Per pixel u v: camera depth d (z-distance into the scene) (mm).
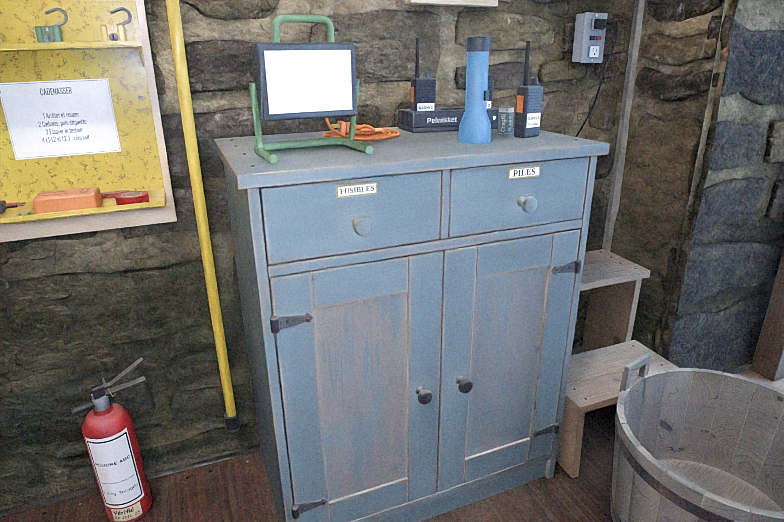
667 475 1004
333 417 1051
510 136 1160
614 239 1772
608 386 1382
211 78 1142
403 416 1123
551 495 1341
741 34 1311
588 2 1466
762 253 1664
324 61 911
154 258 1237
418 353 1072
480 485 1308
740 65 1343
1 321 1146
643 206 1618
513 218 1050
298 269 907
